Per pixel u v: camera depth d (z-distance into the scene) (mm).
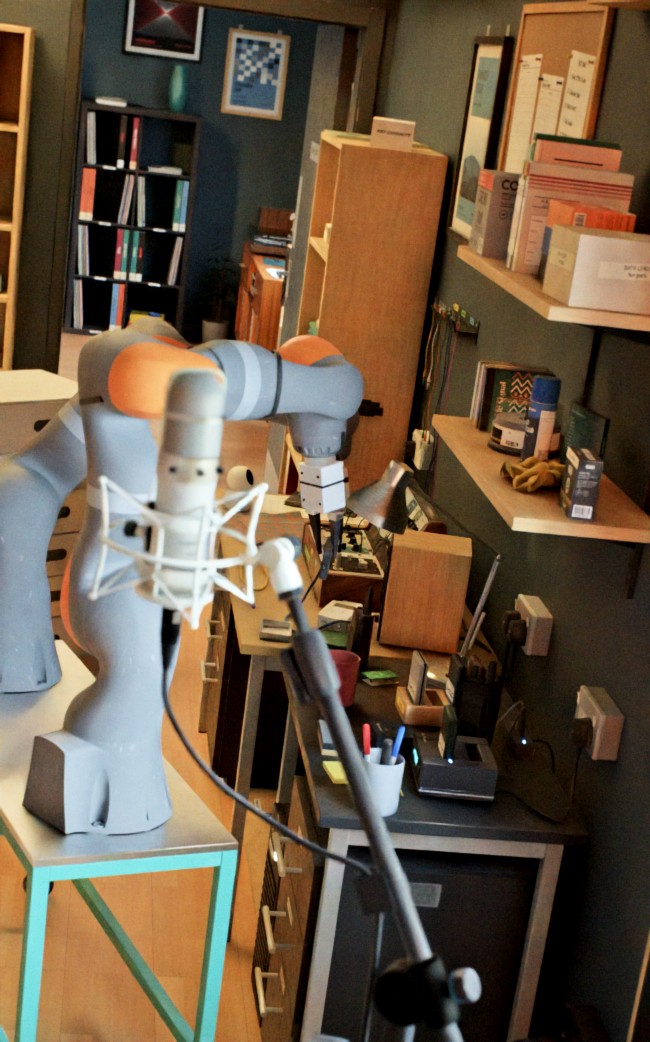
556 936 3301
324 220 5513
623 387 3180
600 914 3047
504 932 3119
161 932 4008
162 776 3065
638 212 3184
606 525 2826
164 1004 3324
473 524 4317
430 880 3068
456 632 3813
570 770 3303
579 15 3686
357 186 4960
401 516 3491
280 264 10340
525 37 4169
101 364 2779
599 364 3346
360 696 3487
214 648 5028
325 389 2990
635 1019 2810
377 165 4946
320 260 5554
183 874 4300
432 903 3084
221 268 11866
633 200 3221
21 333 6508
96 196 11619
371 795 1495
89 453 2860
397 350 5131
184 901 4166
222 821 4622
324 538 4315
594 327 2858
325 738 3183
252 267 10784
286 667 1492
